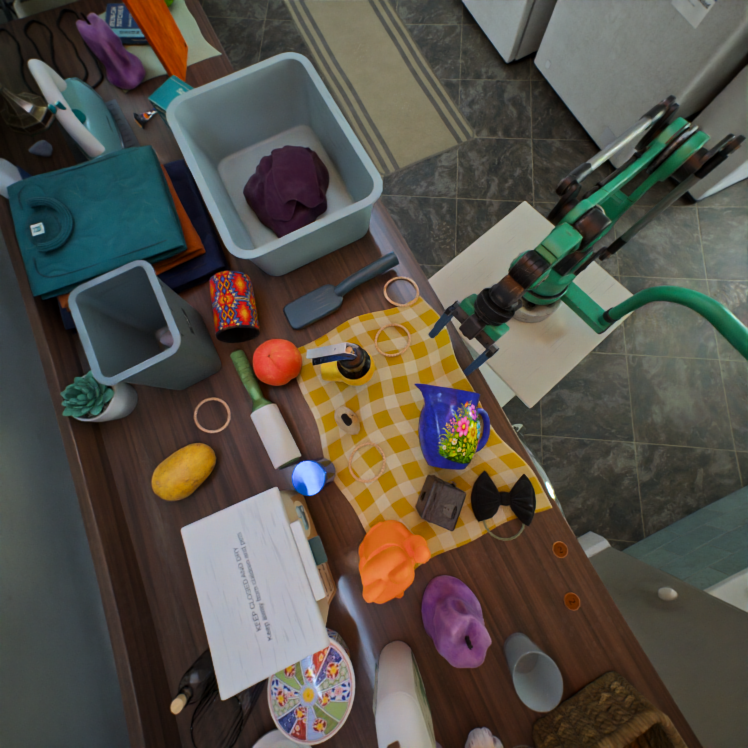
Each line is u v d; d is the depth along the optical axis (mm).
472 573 568
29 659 488
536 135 1964
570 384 1631
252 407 643
